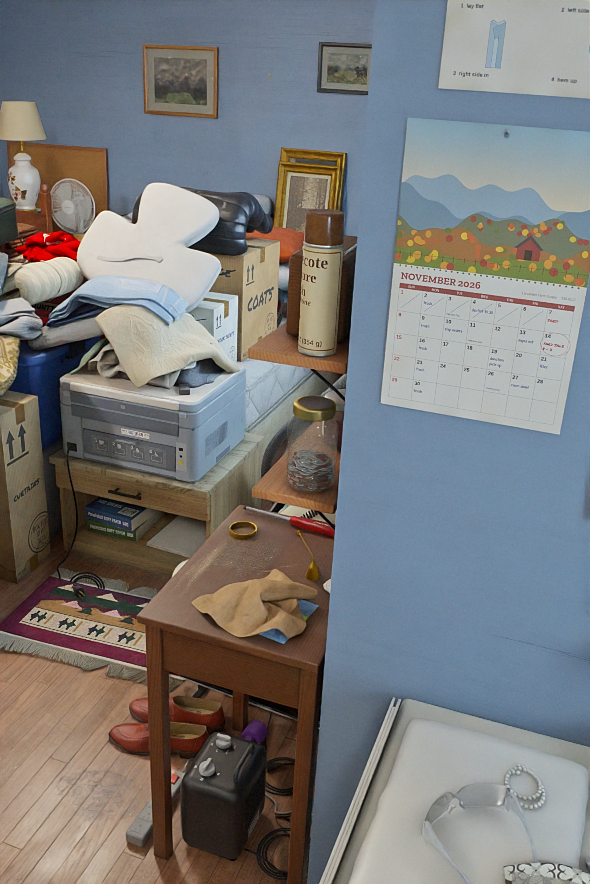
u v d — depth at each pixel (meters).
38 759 2.295
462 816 1.201
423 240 1.230
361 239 1.266
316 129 5.142
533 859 1.140
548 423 1.265
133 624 2.851
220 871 2.002
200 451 2.913
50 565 3.174
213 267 3.238
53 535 3.351
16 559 3.019
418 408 1.328
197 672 1.760
